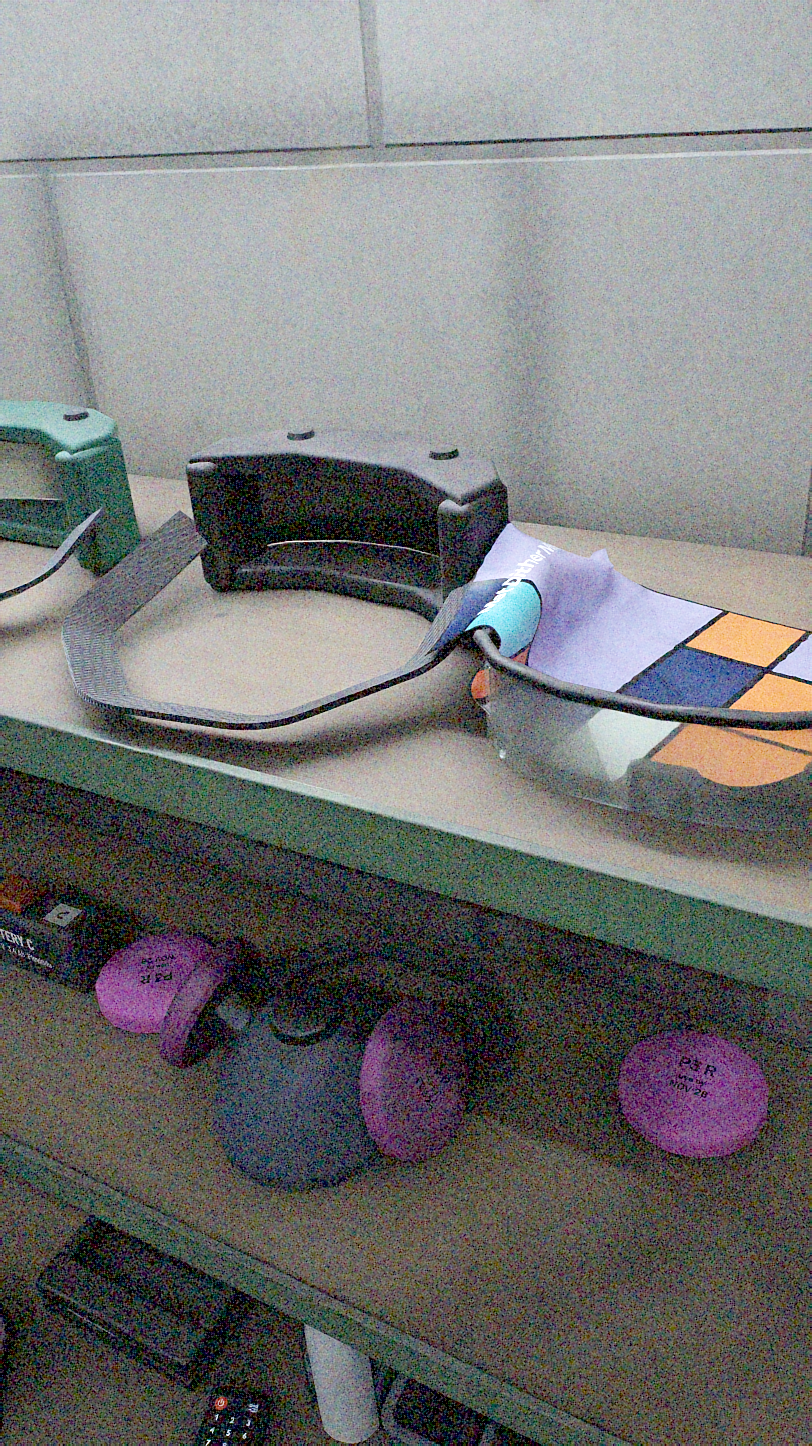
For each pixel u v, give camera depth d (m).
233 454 0.530
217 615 0.543
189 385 0.689
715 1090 0.654
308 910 0.850
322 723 0.449
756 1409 0.522
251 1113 0.632
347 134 0.566
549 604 0.461
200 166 0.614
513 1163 0.646
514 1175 0.639
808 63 0.459
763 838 0.366
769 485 0.548
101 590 0.515
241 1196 0.640
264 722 0.416
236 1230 0.622
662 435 0.562
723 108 0.481
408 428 0.630
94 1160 0.669
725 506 0.563
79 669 0.464
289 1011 0.652
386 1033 0.612
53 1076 0.727
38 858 0.931
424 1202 0.628
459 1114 0.646
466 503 0.460
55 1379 0.967
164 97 0.605
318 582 0.556
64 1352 0.987
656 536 0.589
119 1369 0.971
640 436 0.567
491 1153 0.653
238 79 0.580
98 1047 0.746
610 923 0.359
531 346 0.572
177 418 0.706
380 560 0.556
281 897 0.865
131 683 0.490
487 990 0.757
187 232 0.638
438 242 0.570
